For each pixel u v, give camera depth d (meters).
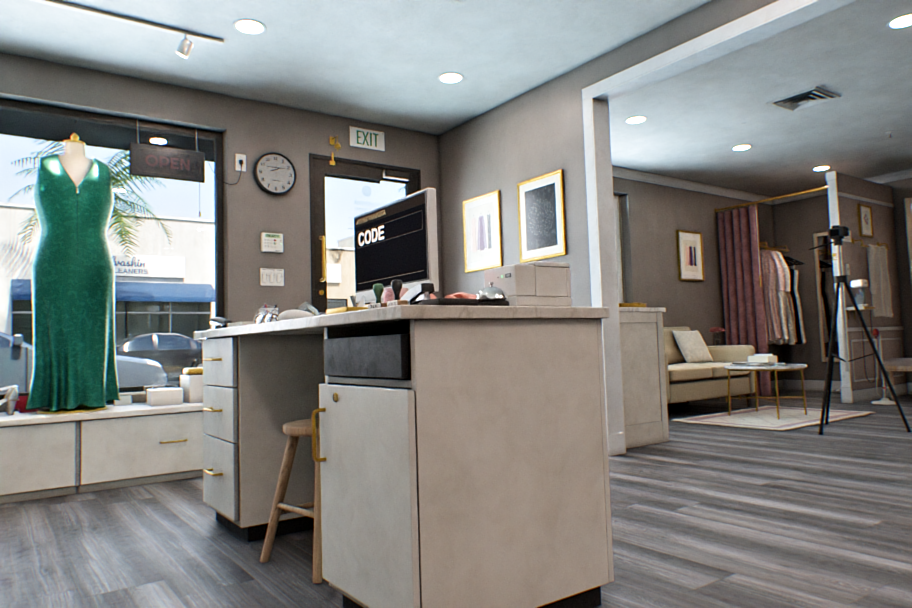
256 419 2.434
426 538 1.415
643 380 4.345
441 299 1.461
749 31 3.263
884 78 4.586
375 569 1.522
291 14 3.454
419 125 5.256
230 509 2.416
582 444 1.705
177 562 2.196
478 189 5.050
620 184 6.800
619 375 4.049
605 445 1.753
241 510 2.379
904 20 3.730
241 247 4.482
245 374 2.423
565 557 1.642
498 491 1.536
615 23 3.665
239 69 4.107
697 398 5.896
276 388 2.486
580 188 4.182
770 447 4.072
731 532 2.335
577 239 4.198
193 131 4.443
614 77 3.946
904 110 5.265
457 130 5.286
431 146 5.457
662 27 3.689
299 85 4.385
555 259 4.357
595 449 1.731
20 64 3.817
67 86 3.948
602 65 4.046
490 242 4.903
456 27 3.653
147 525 2.683
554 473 1.641
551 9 3.488
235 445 2.405
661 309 4.492
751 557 2.065
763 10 3.192
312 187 4.811
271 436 2.462
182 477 3.649
